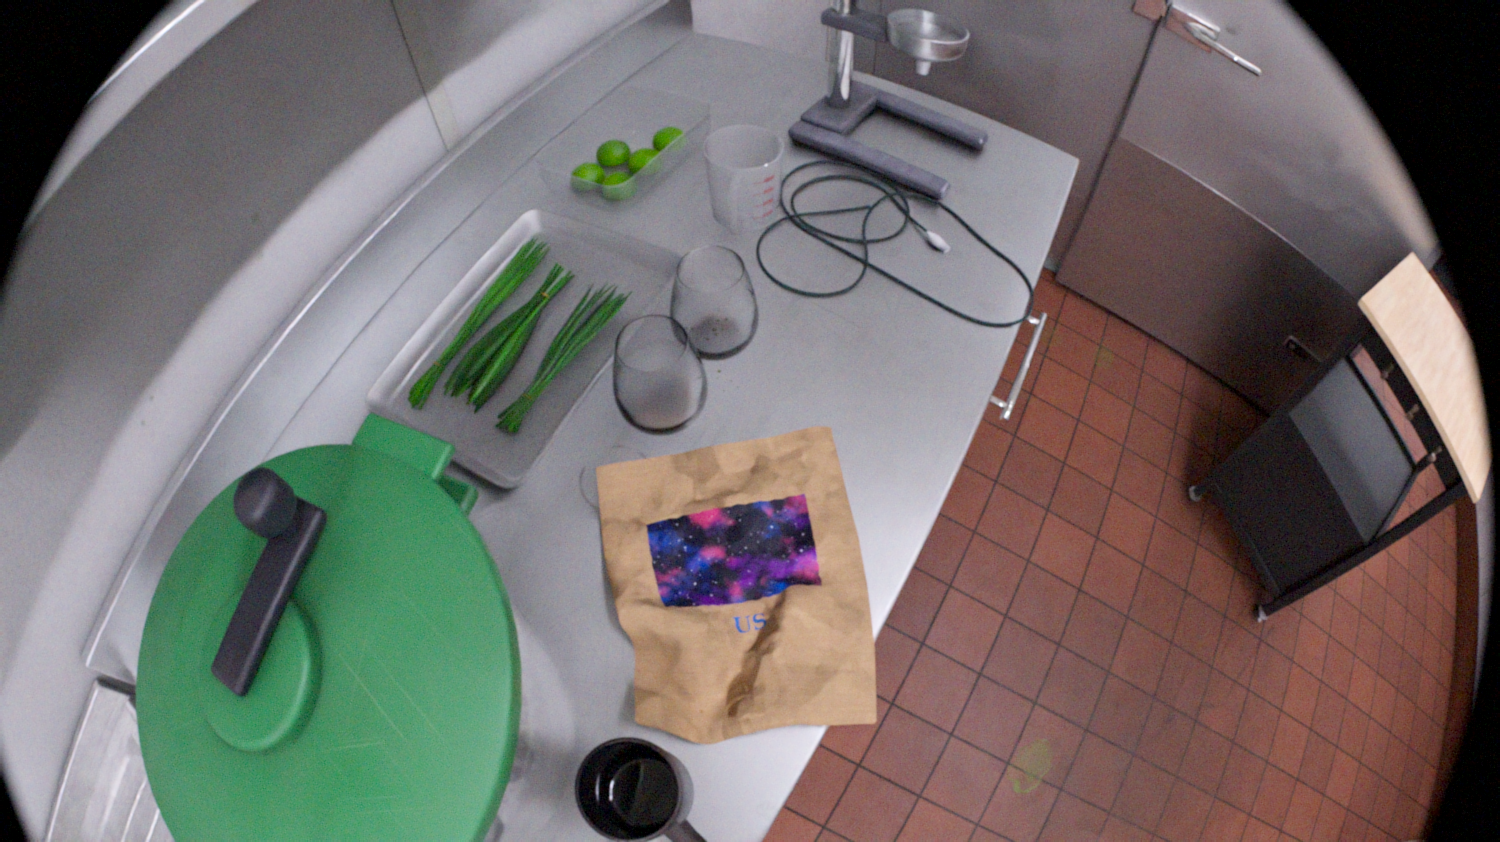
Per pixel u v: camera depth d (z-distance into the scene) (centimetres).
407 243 76.2
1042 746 140.9
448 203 78.7
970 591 155.4
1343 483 109.0
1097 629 150.3
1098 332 182.9
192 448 60.3
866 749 143.3
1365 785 124.6
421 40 59.8
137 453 53.3
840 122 83.9
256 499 29.8
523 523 66.1
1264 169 110.2
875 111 89.5
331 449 41.8
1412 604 143.5
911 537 64.2
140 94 18.6
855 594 62.1
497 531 65.9
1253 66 85.6
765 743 57.7
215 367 59.8
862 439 68.2
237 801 31.4
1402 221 86.4
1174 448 167.7
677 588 62.6
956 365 71.3
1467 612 131.5
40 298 33.5
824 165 84.2
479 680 35.6
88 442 46.0
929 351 72.0
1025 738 141.9
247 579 36.6
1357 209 96.2
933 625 152.9
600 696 59.7
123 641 56.4
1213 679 143.0
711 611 61.0
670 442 68.8
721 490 65.9
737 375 71.5
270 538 34.0
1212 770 134.3
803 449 67.0
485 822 33.6
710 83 93.4
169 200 43.4
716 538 63.7
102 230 37.3
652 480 67.0
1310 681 139.4
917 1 137.1
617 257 78.5
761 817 55.3
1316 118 87.1
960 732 143.5
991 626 152.1
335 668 34.4
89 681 53.6
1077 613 152.1
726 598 62.5
